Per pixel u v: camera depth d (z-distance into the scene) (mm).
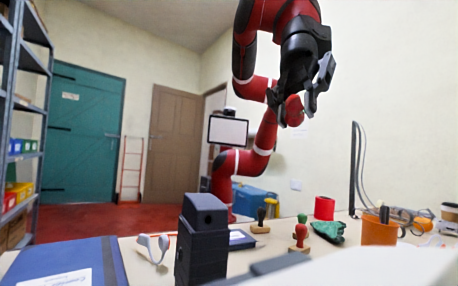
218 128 1163
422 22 1264
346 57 1661
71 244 368
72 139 3259
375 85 1460
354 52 1608
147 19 3487
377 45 1471
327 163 1725
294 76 360
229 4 2916
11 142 1380
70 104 3227
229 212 1145
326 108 1776
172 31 3756
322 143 1781
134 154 3792
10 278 266
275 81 832
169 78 4103
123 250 402
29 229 2259
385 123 1387
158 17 3398
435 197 1149
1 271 302
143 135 3868
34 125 3003
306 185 1885
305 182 1897
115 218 2883
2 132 1164
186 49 4280
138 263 364
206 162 4663
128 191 3760
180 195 4058
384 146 1381
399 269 106
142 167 3882
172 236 492
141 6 3177
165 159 3906
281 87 363
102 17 3422
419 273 96
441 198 1129
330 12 1822
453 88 1125
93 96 3394
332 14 1803
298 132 2010
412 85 1280
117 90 3576
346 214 954
